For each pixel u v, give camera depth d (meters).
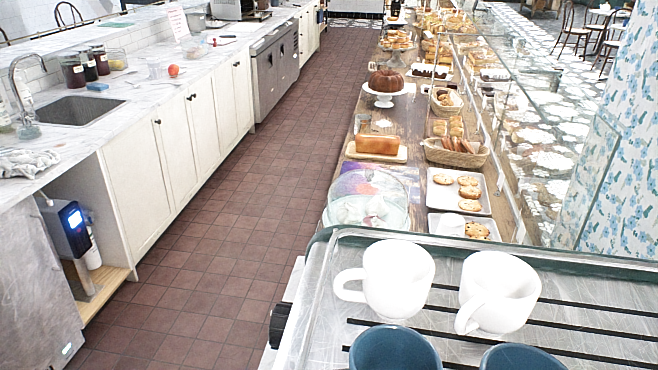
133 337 2.088
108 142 2.050
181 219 2.956
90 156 1.995
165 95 2.455
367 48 7.539
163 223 2.649
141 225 2.421
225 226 2.891
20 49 2.586
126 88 2.557
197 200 3.169
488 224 1.586
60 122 2.396
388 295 0.344
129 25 3.287
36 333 1.700
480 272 0.382
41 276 1.695
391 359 0.315
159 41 3.680
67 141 1.899
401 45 3.379
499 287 0.385
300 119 4.590
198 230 2.849
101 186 2.077
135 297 2.318
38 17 7.357
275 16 4.888
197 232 2.829
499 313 0.332
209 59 3.173
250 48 3.881
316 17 6.786
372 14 10.112
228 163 3.687
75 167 2.046
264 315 2.219
